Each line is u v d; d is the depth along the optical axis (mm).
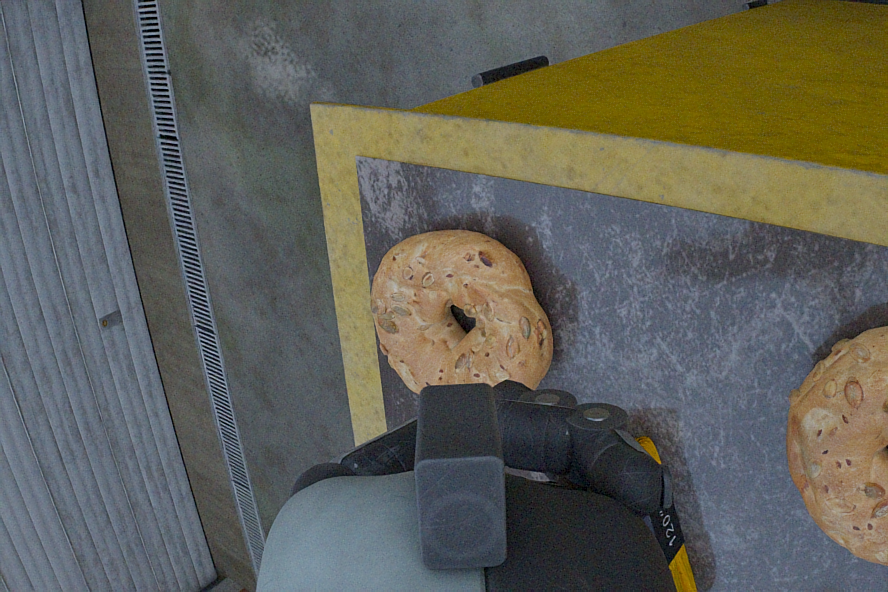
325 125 394
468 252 338
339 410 2114
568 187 322
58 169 2244
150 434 2723
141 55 2084
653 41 615
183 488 2892
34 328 2274
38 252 2237
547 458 196
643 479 172
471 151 345
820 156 306
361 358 446
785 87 434
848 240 257
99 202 2383
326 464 177
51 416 2375
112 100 2265
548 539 142
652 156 293
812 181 259
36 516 2373
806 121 359
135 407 2651
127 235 2496
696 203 290
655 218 301
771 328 287
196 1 1857
